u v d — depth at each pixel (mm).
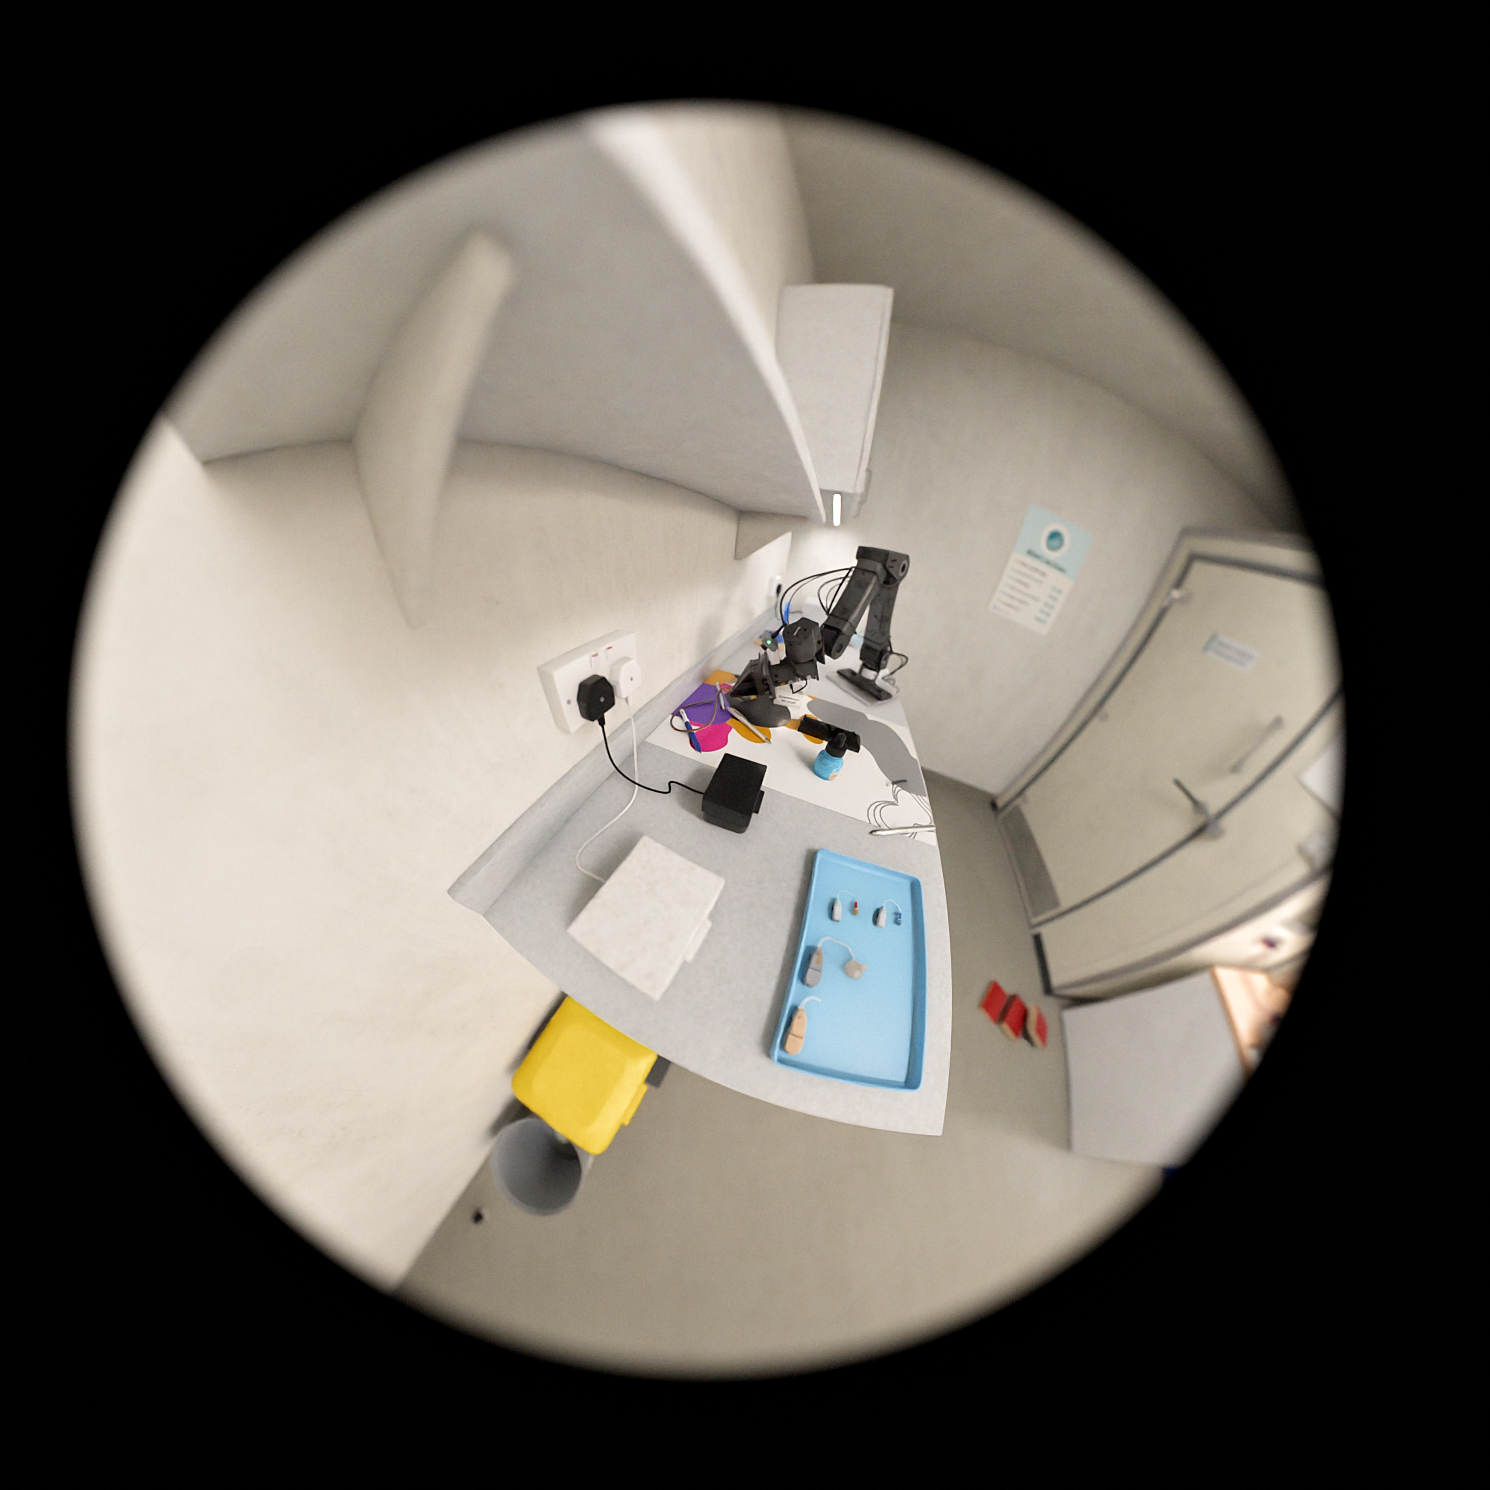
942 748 1543
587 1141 228
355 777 119
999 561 833
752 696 647
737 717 582
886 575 484
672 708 583
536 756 300
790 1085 147
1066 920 639
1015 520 687
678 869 260
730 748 511
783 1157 348
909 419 661
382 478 56
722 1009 205
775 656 529
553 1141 333
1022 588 829
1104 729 708
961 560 934
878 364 295
